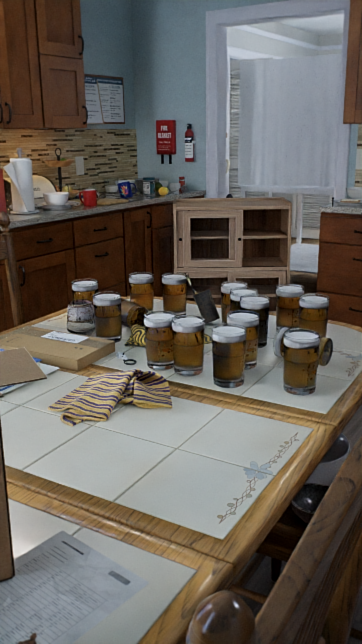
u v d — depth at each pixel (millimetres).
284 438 1190
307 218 7827
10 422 1274
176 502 990
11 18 3292
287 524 1431
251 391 1408
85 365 1568
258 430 1224
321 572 449
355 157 3966
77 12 3677
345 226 3481
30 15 3385
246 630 335
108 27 4395
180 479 1055
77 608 771
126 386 1391
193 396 1386
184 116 4559
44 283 3376
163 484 1041
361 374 1496
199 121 4503
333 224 3516
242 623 335
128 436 1207
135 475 1069
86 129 4348
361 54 3489
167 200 4202
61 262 3453
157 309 2074
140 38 4592
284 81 4667
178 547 881
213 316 1876
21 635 730
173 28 4427
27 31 3384
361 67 3507
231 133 6202
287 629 426
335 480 468
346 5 3754
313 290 5365
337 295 3611
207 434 1211
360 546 783
